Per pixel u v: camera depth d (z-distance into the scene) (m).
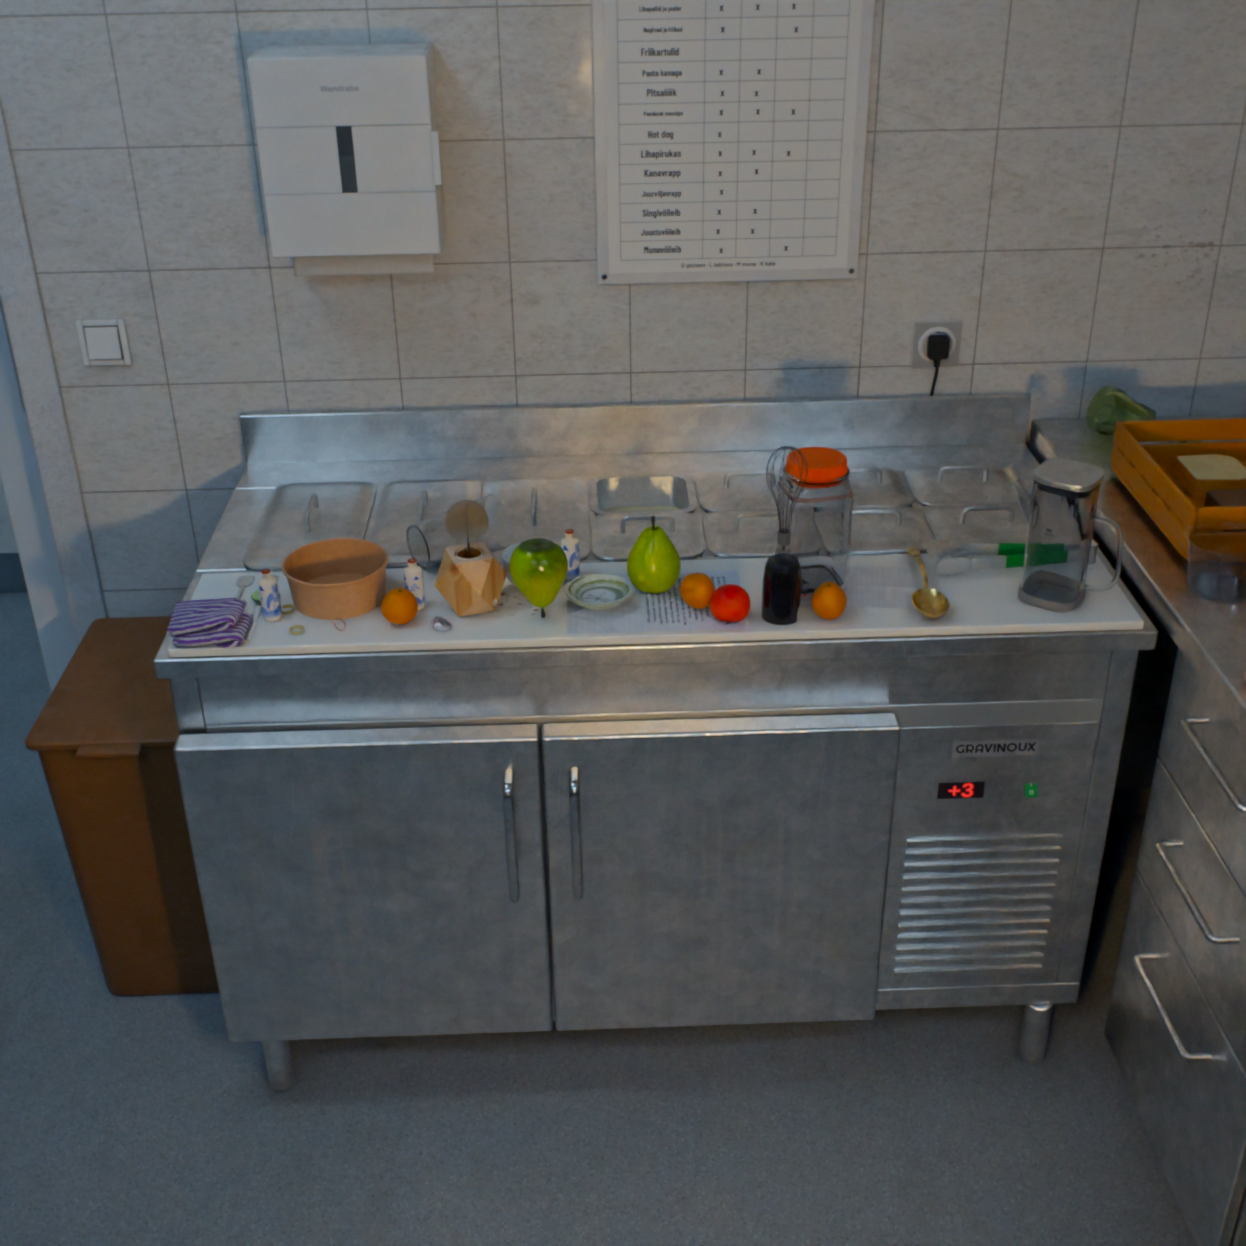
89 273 2.500
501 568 2.113
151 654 2.647
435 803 2.175
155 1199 2.308
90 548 2.733
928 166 2.461
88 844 2.518
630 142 2.414
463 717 2.164
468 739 2.127
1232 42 2.382
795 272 2.527
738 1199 2.292
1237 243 2.540
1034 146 2.451
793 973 2.356
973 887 2.343
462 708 2.156
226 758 2.125
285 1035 2.384
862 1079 2.502
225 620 2.040
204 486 2.694
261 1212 2.284
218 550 2.340
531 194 2.461
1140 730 2.977
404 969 2.326
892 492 2.472
